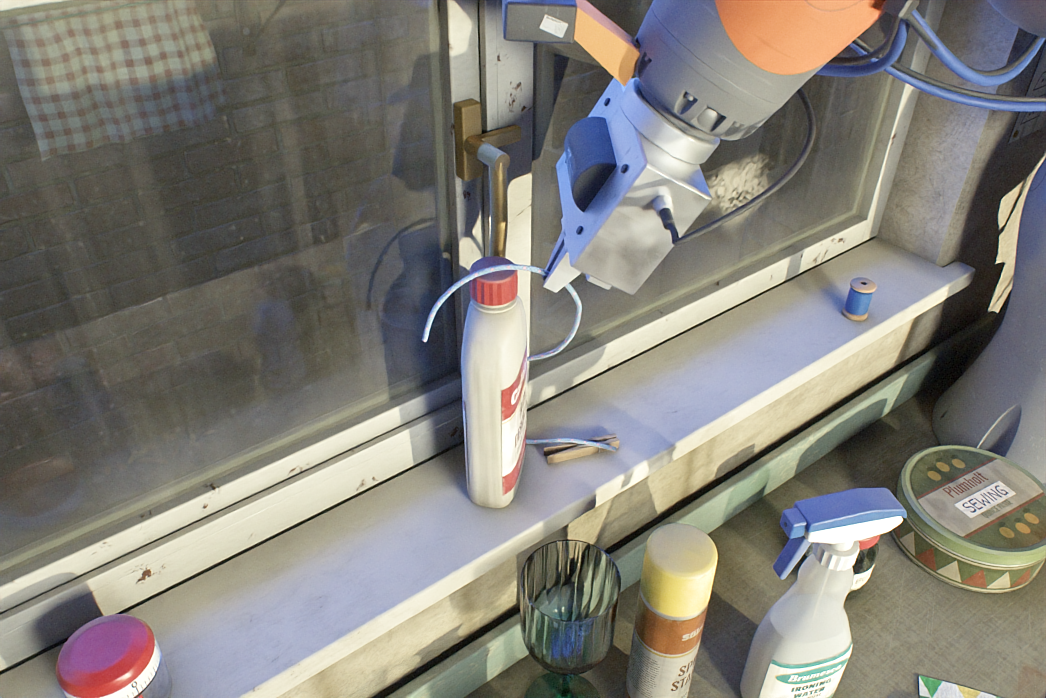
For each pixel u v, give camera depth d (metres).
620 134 0.562
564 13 0.494
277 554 0.710
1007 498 0.945
